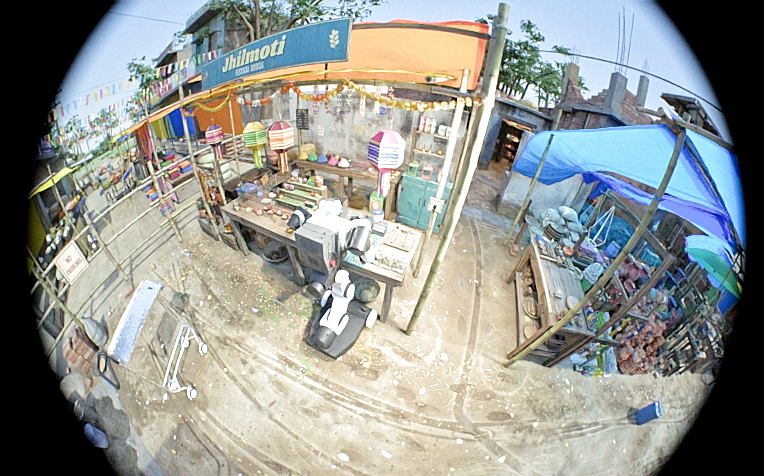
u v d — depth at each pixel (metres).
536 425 1.204
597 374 1.462
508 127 7.028
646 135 0.547
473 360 1.864
